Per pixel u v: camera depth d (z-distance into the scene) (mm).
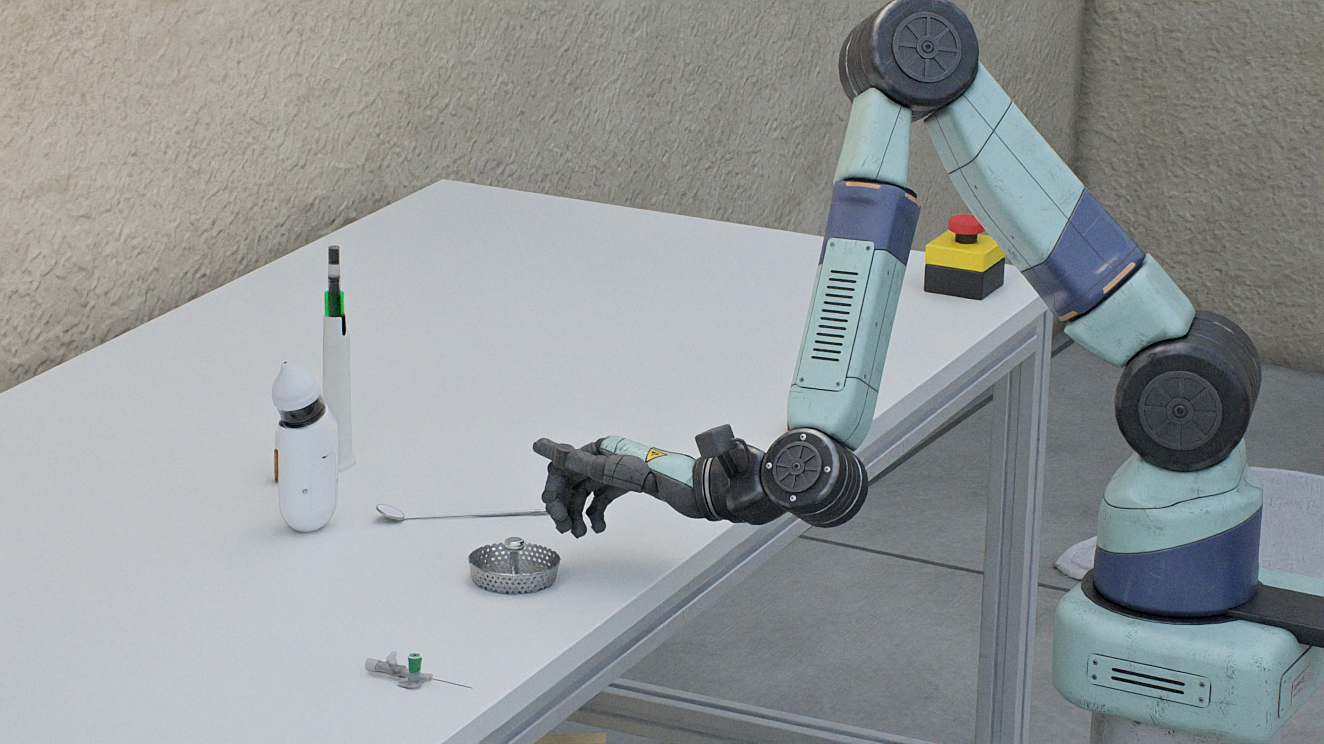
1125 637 3304
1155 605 3321
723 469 3207
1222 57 6427
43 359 3973
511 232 4321
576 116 4937
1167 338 3274
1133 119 6534
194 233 4186
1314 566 5585
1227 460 3294
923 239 6055
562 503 3295
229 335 3940
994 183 3265
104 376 3806
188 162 4152
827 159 5669
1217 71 6438
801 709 5091
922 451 6080
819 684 5173
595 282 4145
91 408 3713
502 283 4134
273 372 3829
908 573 5572
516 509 3472
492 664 3127
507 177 4800
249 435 3648
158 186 4108
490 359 3884
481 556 3358
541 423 3699
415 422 3694
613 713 4583
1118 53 6513
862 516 5793
